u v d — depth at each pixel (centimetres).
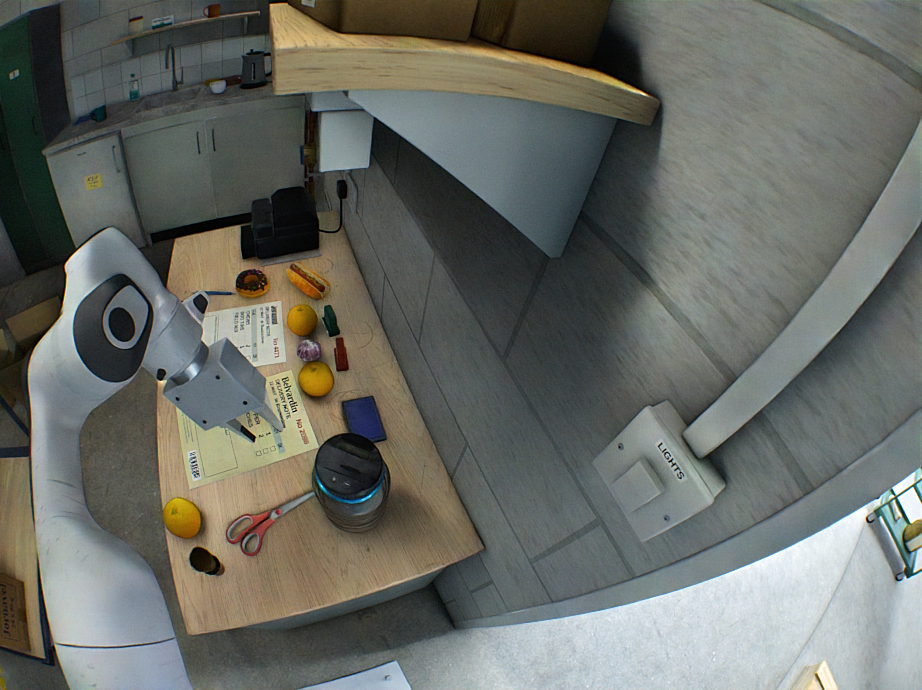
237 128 178.7
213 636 89.0
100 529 19.5
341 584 58.9
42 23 65.8
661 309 27.3
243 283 94.9
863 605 124.4
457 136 22.3
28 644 38.3
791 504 18.9
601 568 38.9
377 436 79.1
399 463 77.6
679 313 25.9
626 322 30.8
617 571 36.4
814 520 17.0
